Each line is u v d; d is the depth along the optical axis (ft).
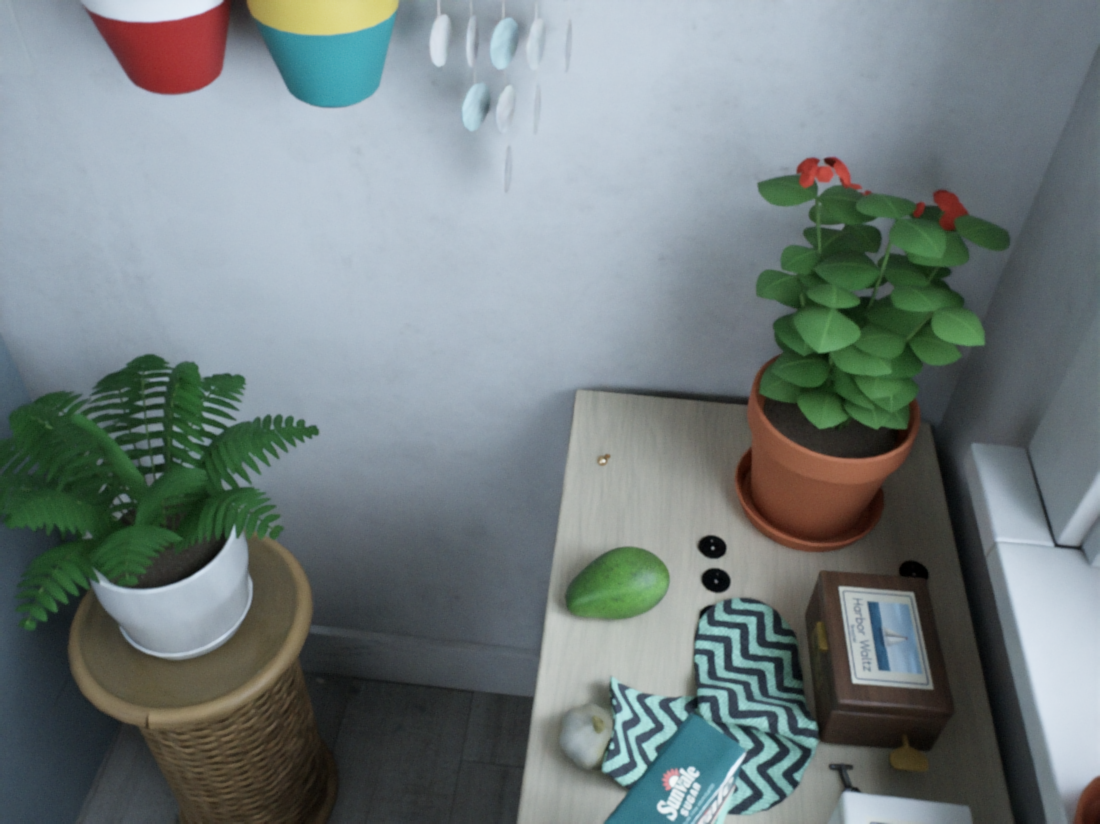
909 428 2.850
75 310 3.569
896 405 2.579
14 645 3.876
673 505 3.123
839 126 2.775
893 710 2.436
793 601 2.887
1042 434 2.513
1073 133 2.644
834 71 2.669
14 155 3.141
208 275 3.390
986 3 2.507
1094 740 2.034
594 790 2.485
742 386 3.472
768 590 2.912
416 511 4.139
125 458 2.782
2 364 3.628
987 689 2.854
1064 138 2.697
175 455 3.083
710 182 2.938
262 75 2.859
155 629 3.235
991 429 3.013
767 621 2.818
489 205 3.076
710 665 2.721
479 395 3.640
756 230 3.034
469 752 4.770
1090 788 1.891
